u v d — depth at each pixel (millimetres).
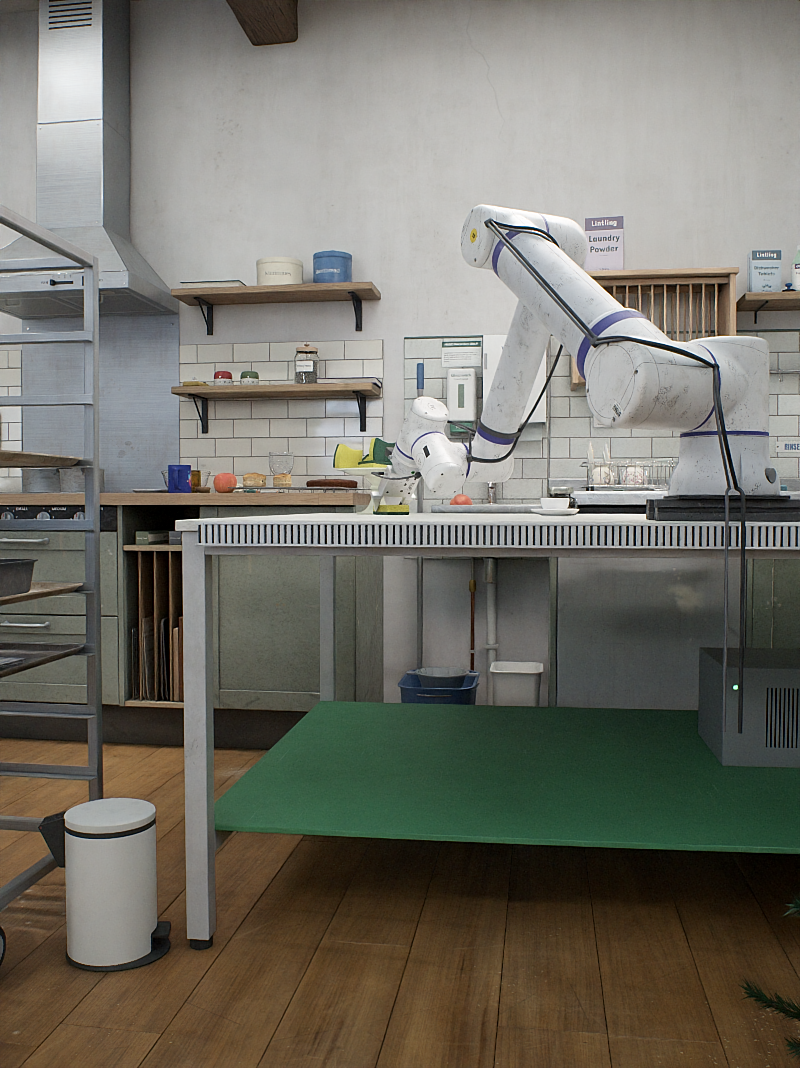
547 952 1825
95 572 2062
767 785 2120
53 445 3988
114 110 3752
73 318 3959
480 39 3694
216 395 3774
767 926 1929
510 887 2141
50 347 3977
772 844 1749
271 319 3848
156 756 3252
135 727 3418
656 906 2033
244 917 1981
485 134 3703
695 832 1818
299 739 2549
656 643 3085
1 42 3979
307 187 3810
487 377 3599
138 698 3402
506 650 3754
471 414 3640
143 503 3287
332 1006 1626
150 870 1802
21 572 1934
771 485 1683
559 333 1825
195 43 3858
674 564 3069
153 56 3885
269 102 3822
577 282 1825
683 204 3605
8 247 3617
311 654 3257
